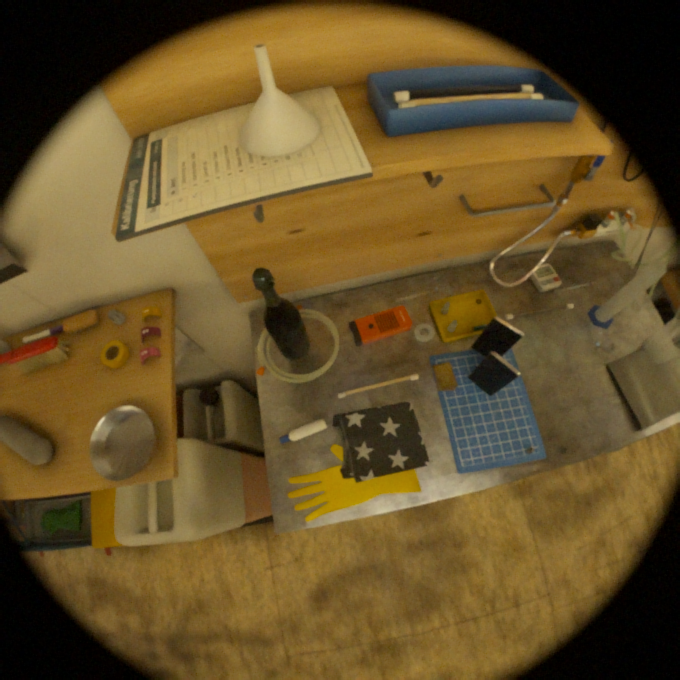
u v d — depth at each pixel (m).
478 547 1.393
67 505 1.484
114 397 0.674
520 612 1.266
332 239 0.712
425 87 0.390
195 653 1.305
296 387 0.827
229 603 1.388
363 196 0.617
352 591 1.374
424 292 0.898
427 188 0.624
